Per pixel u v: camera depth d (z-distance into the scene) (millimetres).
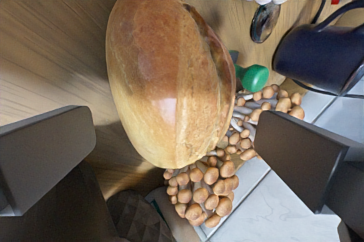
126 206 181
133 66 75
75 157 59
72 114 57
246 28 184
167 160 105
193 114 87
